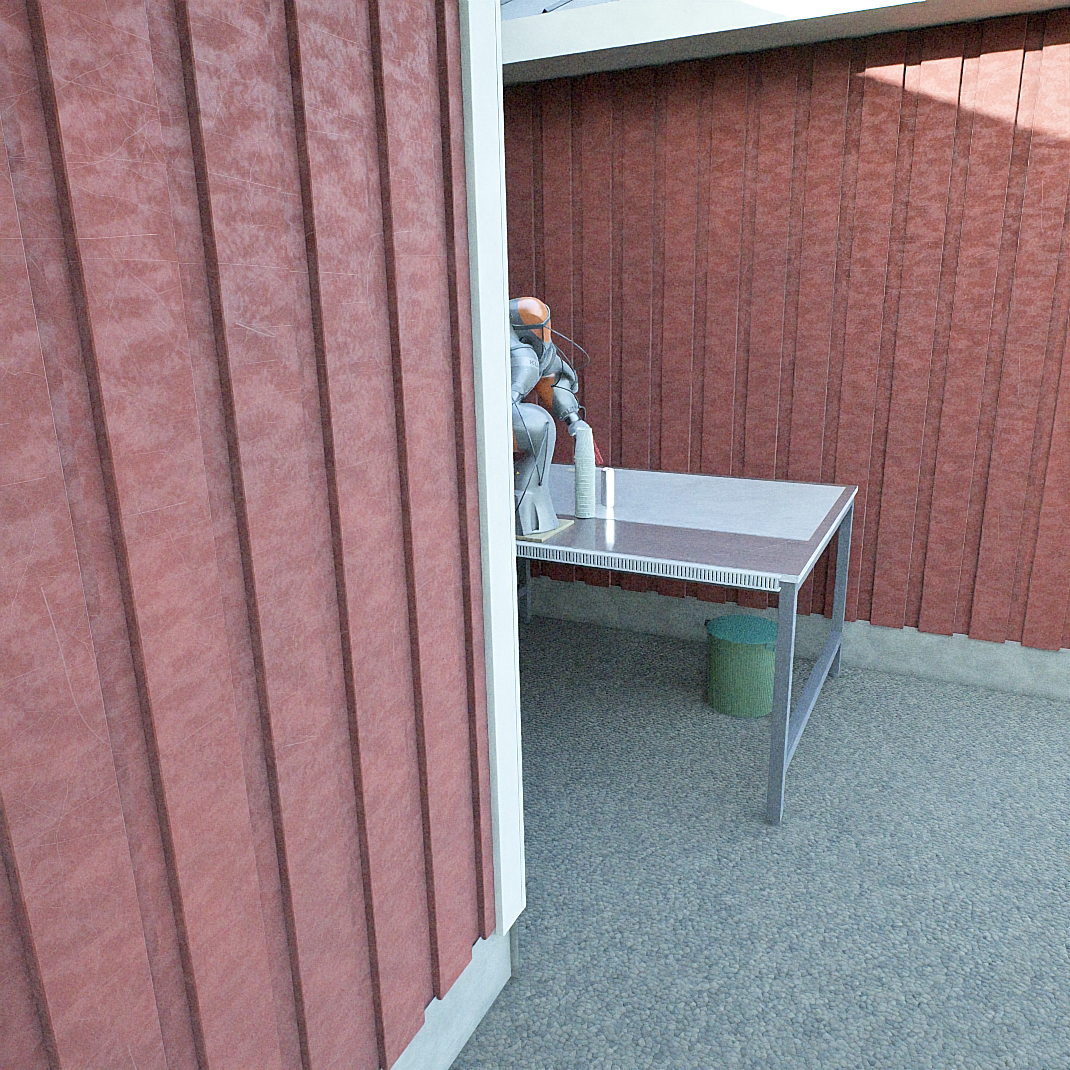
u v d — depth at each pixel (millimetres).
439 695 1750
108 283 988
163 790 1139
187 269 1108
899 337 3544
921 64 3272
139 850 1136
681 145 3733
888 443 3667
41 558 950
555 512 3349
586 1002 2158
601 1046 2033
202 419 1155
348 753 1526
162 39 1040
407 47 1437
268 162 1188
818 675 3406
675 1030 2072
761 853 2705
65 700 995
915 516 3711
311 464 1359
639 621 4432
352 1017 1589
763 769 3169
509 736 2015
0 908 970
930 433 3601
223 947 1268
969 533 3633
